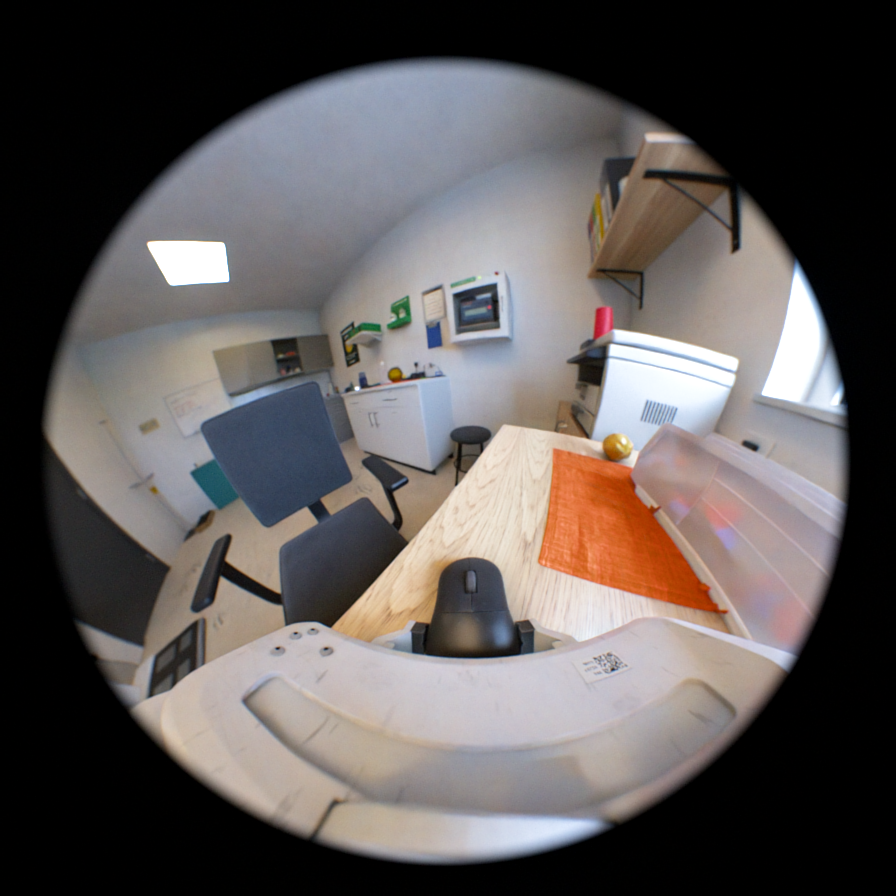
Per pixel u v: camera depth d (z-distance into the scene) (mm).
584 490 196
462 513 198
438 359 1331
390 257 893
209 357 734
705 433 134
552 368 900
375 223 579
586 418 406
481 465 290
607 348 238
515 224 419
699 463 65
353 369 2025
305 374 2063
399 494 1334
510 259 598
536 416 1143
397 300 1159
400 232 697
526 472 257
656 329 282
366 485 1477
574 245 360
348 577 341
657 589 58
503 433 414
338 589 307
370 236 716
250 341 1129
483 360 1141
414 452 1440
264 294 836
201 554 518
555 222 312
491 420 1379
